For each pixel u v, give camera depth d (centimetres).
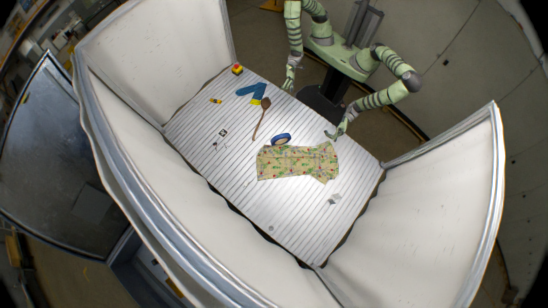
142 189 18.7
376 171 107.4
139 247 119.2
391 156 192.1
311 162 109.0
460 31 64.1
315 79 226.7
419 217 49.6
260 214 101.8
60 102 41.7
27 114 26.3
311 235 96.4
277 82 224.7
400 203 67.9
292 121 120.1
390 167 100.4
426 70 123.9
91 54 46.2
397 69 63.3
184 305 102.3
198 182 90.0
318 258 91.9
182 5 67.5
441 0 57.8
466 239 22.9
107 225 83.2
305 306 30.8
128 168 19.5
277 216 100.2
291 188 105.2
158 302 97.7
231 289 15.4
